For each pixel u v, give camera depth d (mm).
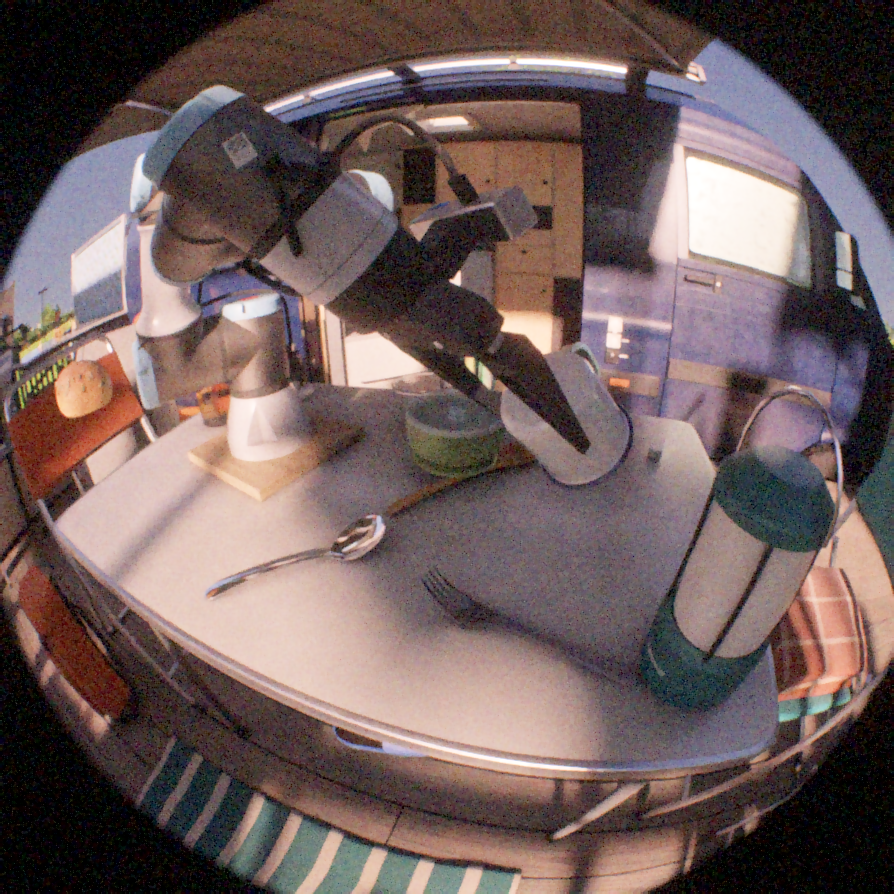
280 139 137
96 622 933
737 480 191
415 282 199
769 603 177
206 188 132
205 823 443
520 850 524
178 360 404
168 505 458
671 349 1768
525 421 304
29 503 1243
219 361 451
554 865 467
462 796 673
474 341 200
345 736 785
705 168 1378
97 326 2398
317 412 710
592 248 1670
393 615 335
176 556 377
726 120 1185
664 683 236
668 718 227
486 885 426
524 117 2153
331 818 587
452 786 698
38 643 673
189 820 423
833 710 554
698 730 210
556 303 3040
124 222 2298
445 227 220
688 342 1727
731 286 1537
